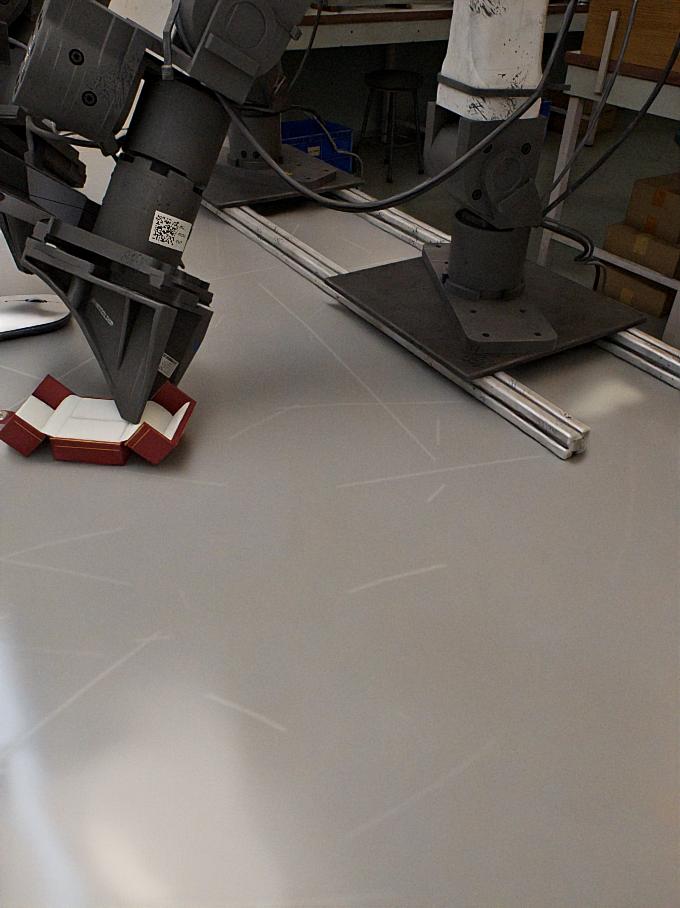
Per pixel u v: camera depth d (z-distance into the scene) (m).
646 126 5.224
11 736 0.310
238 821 0.284
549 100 4.610
